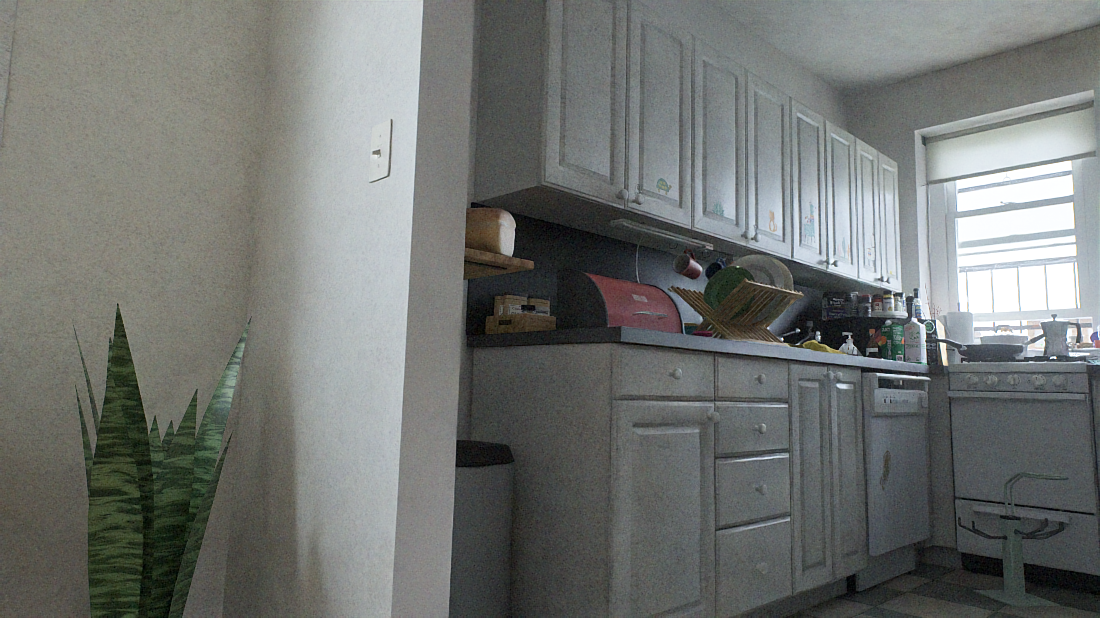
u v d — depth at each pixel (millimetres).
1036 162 3796
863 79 4205
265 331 1684
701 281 3176
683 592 1917
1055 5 3392
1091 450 2887
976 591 2851
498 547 1862
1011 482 3065
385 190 1354
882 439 2874
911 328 3414
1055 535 2940
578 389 1882
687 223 2575
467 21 1400
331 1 1614
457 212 1349
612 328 1806
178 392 1651
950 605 2658
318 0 1666
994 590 2872
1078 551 2882
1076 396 2901
